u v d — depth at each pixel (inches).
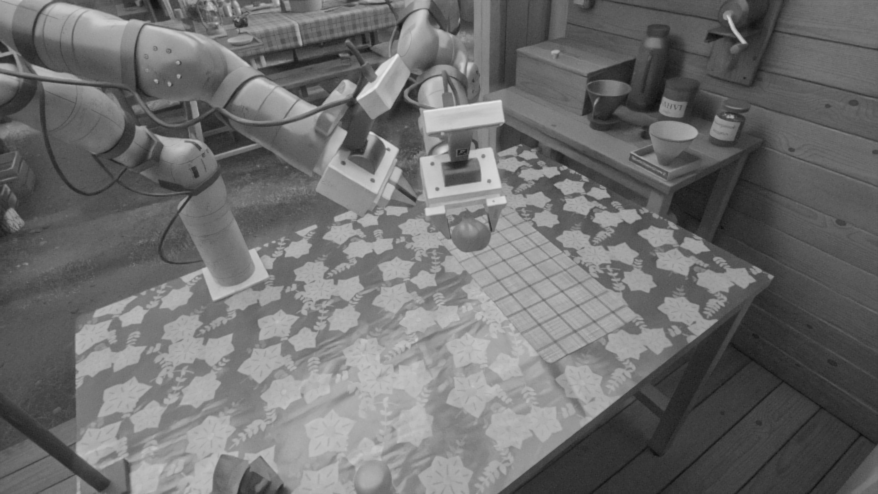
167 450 27.98
